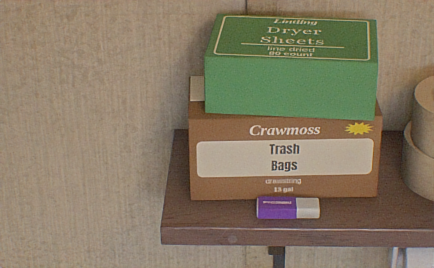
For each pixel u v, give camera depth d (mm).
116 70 1120
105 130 1158
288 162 999
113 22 1091
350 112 963
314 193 1018
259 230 977
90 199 1206
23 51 1112
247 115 978
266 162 999
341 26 1010
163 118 1148
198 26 1090
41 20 1093
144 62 1114
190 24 1089
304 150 993
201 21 1087
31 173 1191
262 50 962
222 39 986
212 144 988
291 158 997
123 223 1222
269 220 988
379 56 1100
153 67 1116
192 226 980
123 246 1239
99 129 1158
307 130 982
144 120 1150
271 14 1074
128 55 1110
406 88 1118
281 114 974
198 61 1111
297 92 960
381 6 1071
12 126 1160
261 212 987
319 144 990
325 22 1019
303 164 1001
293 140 987
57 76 1126
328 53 954
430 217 989
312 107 966
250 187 1013
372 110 959
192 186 1011
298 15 1080
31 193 1205
